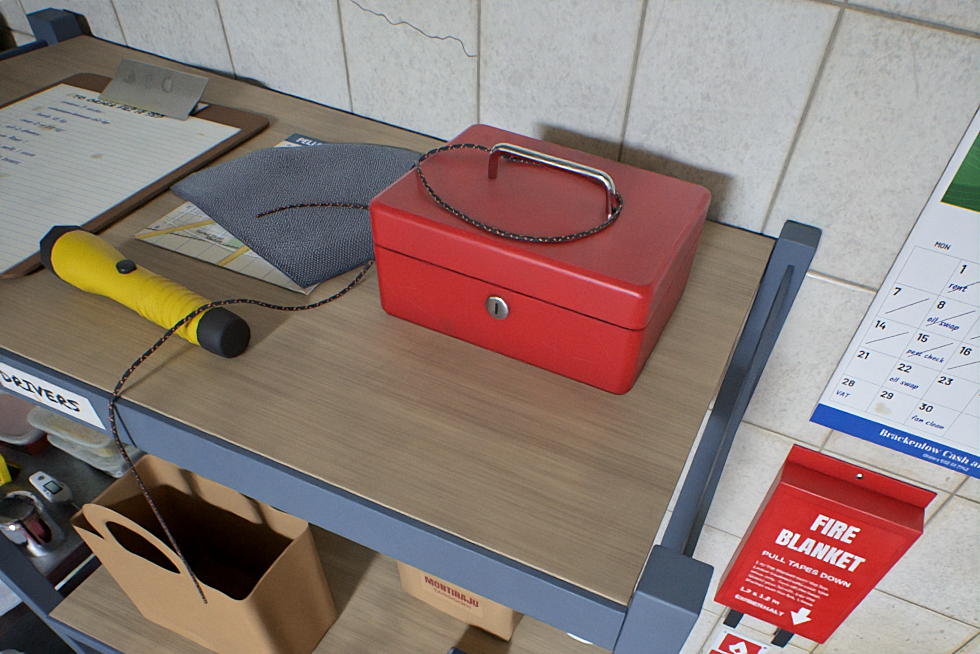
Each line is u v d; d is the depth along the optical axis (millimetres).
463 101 661
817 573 871
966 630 901
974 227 555
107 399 415
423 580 1027
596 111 618
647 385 472
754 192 614
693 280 563
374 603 1081
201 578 1079
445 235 420
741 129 581
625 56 577
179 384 428
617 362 437
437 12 612
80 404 434
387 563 1132
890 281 611
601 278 400
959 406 668
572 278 406
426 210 428
